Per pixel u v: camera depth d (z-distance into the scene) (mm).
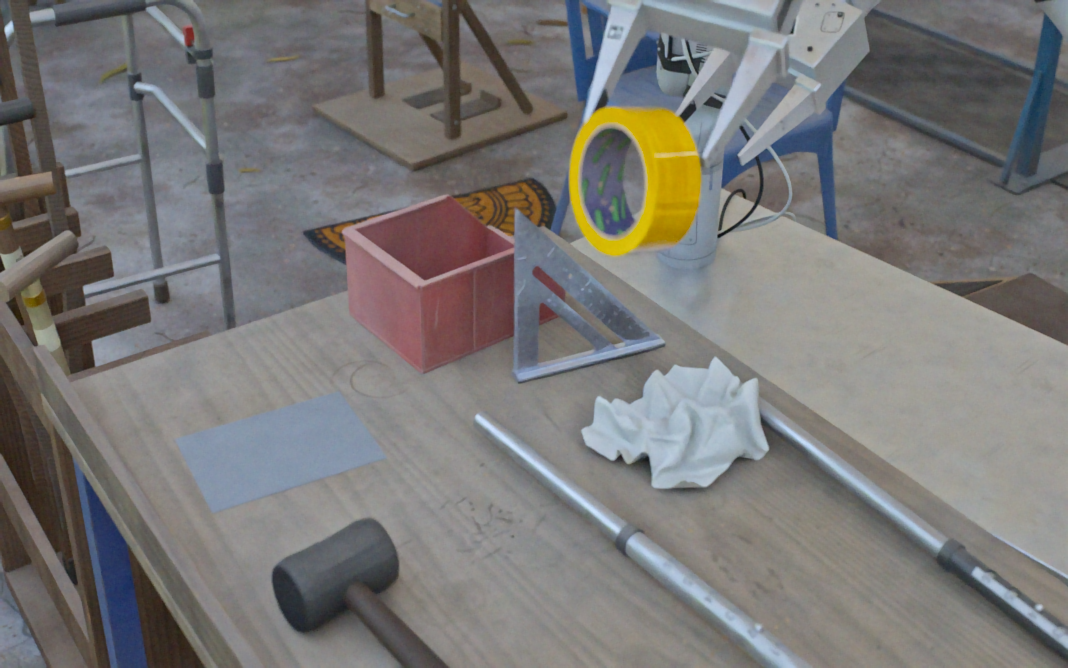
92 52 4636
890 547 1197
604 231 1040
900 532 1215
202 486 1265
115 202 3656
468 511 1238
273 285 3280
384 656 1083
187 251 3424
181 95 4304
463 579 1160
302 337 1489
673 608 1131
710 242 2011
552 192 3721
